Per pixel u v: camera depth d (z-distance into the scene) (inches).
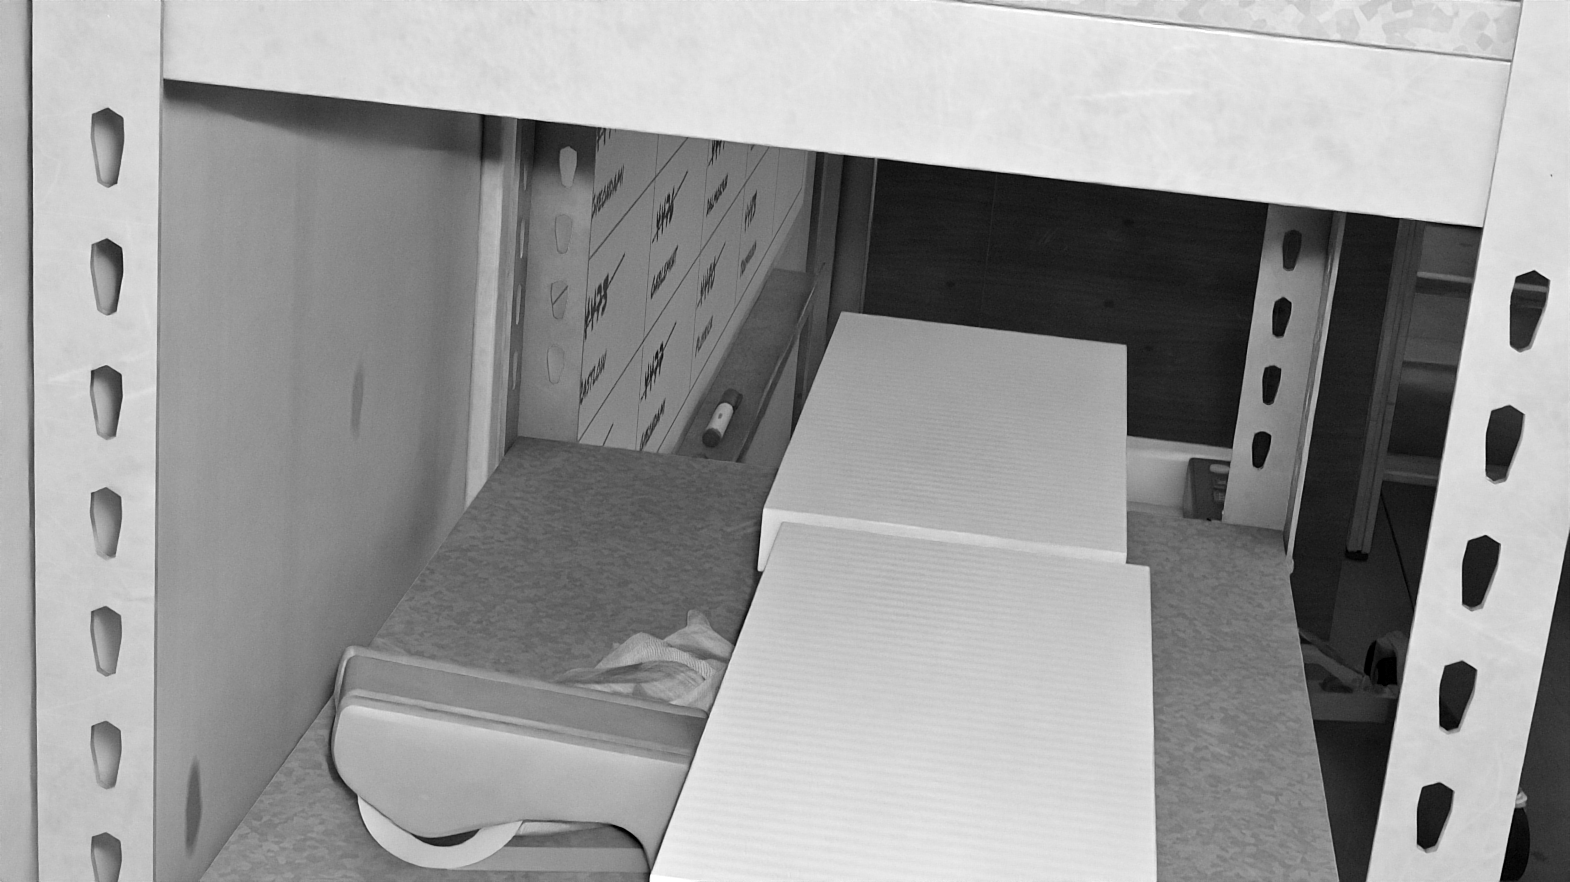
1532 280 298.10
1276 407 56.86
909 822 33.92
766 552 44.95
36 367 30.28
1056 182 176.87
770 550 44.93
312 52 28.81
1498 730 29.43
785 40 28.11
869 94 28.18
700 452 94.48
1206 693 48.64
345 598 51.49
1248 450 57.25
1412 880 30.13
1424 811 162.26
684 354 92.92
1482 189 27.68
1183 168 28.01
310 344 46.78
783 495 45.39
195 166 39.30
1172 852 42.34
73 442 30.51
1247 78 27.62
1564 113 27.20
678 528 54.45
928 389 52.04
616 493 56.14
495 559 51.90
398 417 54.03
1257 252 177.91
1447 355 264.17
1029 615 41.10
